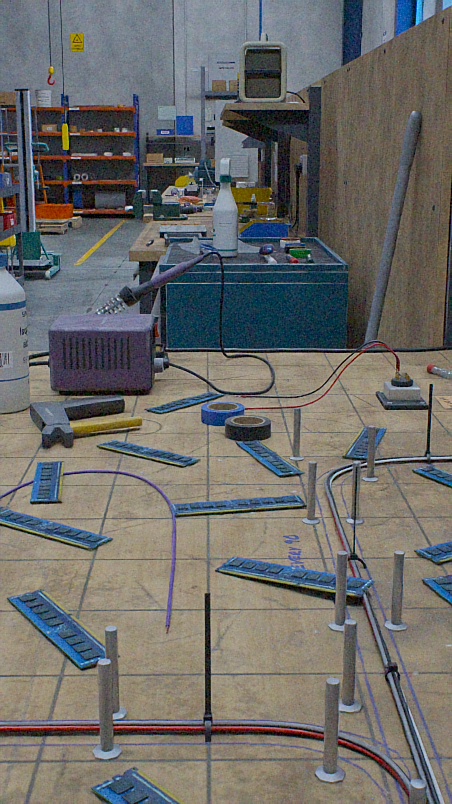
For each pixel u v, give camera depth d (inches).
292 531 37.70
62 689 26.81
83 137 686.01
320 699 26.32
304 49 674.16
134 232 571.66
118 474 44.18
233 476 43.91
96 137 686.12
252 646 29.09
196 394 58.21
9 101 660.40
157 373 63.51
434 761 23.68
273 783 22.87
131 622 30.55
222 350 66.21
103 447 47.73
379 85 93.40
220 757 23.84
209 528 37.99
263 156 265.21
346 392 58.62
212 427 51.46
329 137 131.67
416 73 76.90
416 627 30.23
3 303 52.49
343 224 118.44
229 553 35.68
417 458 45.69
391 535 37.31
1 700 26.28
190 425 51.83
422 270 75.01
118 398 53.99
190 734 24.77
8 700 26.28
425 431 50.74
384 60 90.72
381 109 92.38
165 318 98.97
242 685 27.00
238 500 40.57
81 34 669.87
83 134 662.49
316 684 27.05
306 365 65.72
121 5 665.92
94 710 25.82
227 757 23.84
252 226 134.00
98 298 329.50
